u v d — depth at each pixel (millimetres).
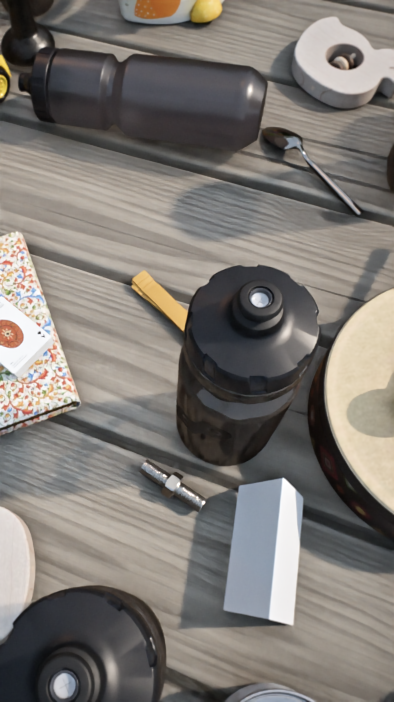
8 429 462
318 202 548
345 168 553
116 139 584
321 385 413
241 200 545
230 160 565
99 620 231
